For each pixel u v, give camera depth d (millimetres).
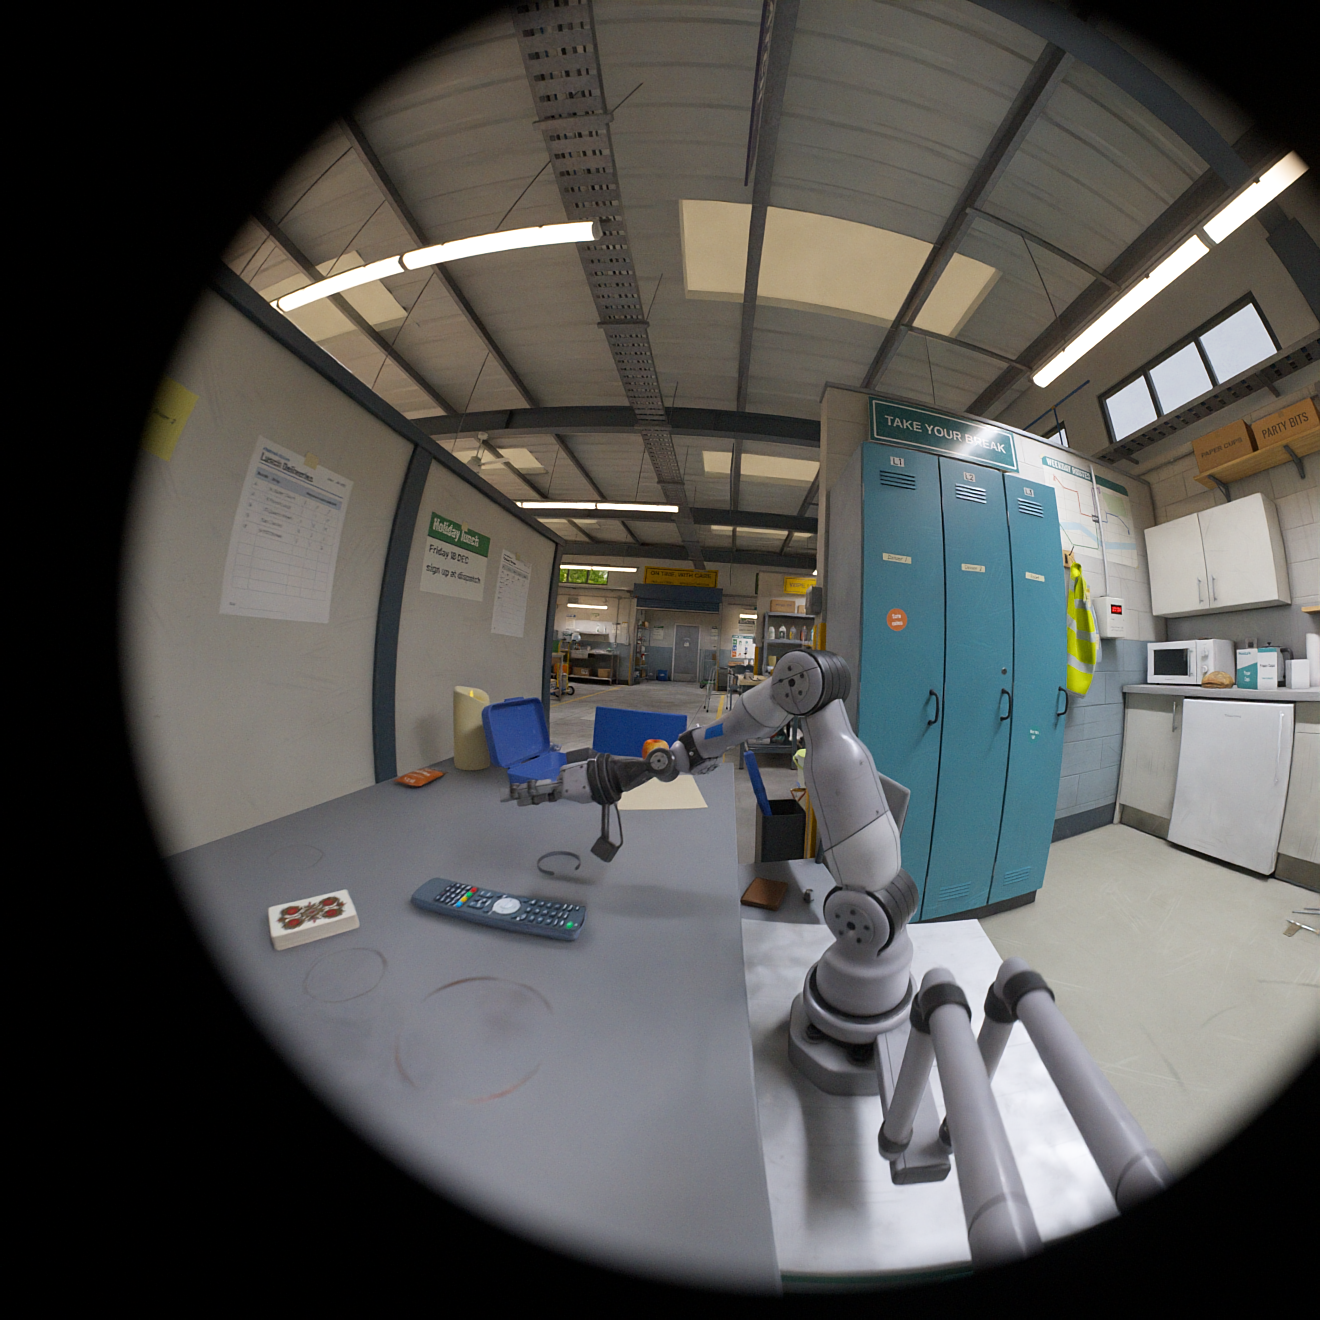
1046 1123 145
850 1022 244
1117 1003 606
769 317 3003
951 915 1159
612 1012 208
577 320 2834
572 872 411
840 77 972
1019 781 1225
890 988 256
